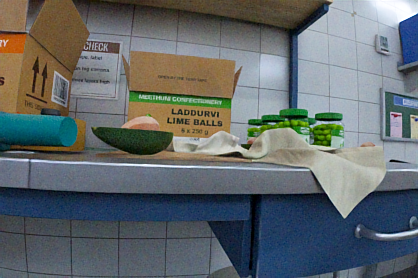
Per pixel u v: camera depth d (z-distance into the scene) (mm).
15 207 224
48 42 504
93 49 909
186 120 651
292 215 284
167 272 948
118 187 215
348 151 386
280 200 281
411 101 1247
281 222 280
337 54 1157
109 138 275
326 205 294
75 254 874
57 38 537
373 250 311
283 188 249
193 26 1004
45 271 844
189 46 997
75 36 628
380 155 326
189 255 969
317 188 258
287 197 283
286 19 980
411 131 1238
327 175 259
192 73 635
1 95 403
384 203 316
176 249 959
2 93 403
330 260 294
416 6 1343
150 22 966
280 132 438
